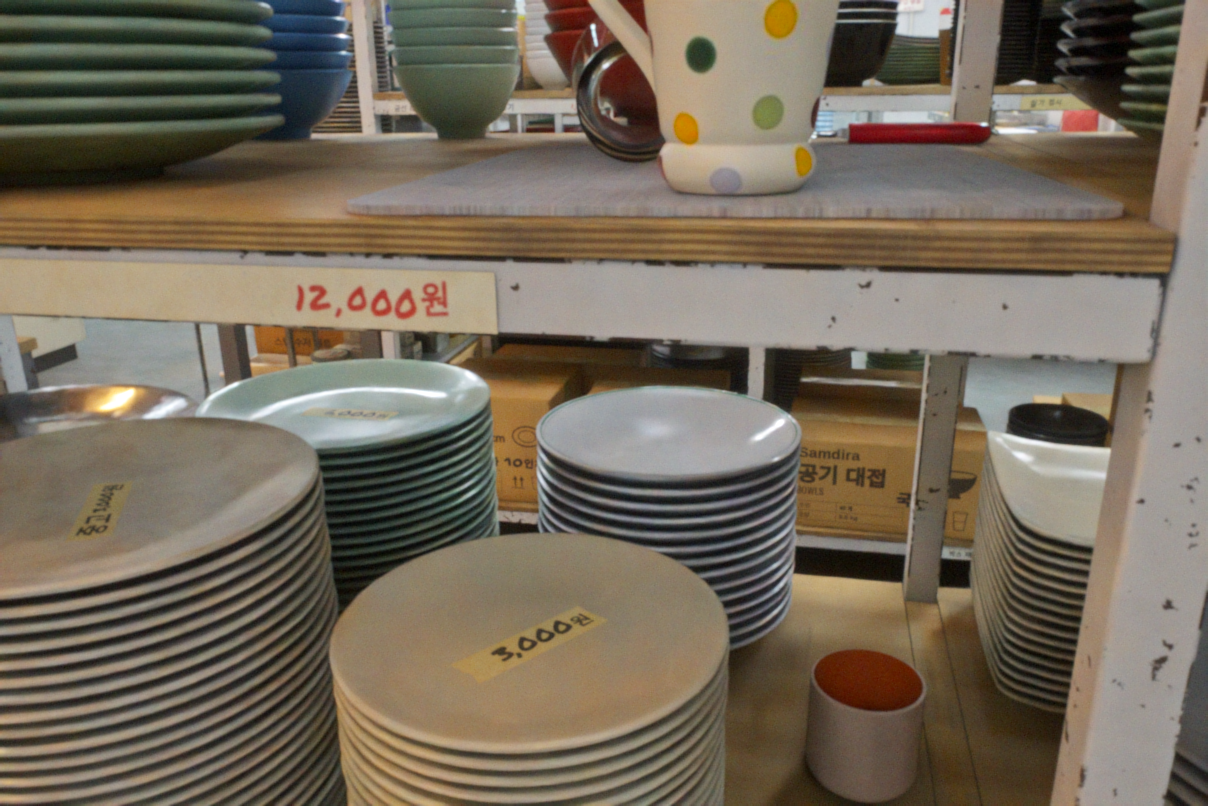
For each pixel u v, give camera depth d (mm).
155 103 434
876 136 677
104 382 3667
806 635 881
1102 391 3412
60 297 375
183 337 4314
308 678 596
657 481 730
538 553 597
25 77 405
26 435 967
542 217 334
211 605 513
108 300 371
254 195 414
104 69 430
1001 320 305
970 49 775
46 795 500
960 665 833
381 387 951
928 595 934
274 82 506
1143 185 408
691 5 328
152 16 436
